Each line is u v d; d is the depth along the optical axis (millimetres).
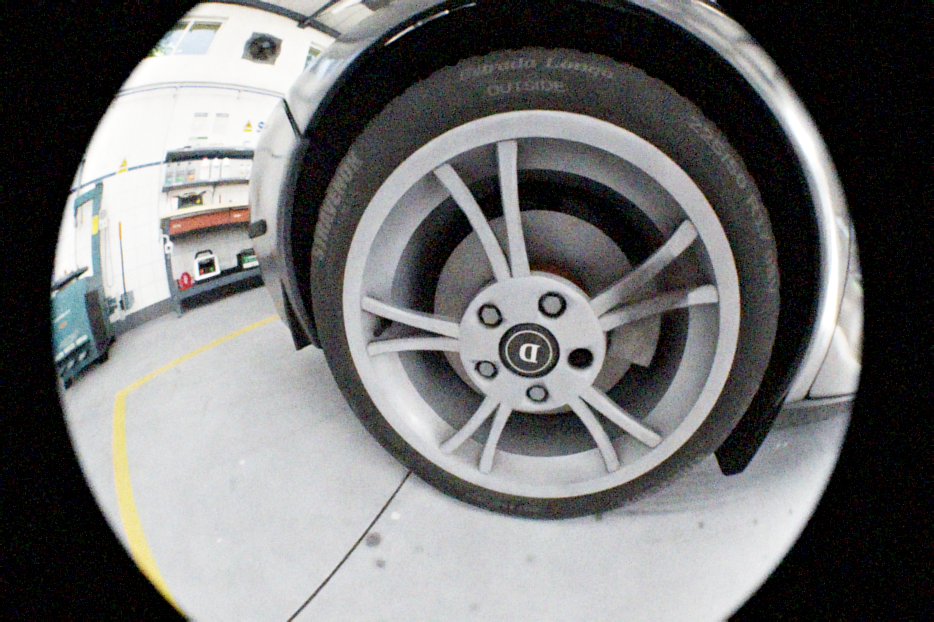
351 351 320
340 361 331
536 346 247
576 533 275
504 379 274
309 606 127
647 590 122
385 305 296
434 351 461
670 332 241
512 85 146
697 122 92
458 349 286
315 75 187
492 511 341
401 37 161
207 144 1214
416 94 177
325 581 182
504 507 303
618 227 375
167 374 541
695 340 185
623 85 109
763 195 112
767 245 92
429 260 438
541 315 236
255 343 906
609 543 238
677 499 265
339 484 372
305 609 119
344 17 1518
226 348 832
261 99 1547
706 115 125
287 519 269
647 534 225
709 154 99
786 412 102
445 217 314
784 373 108
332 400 616
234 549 160
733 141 113
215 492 248
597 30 114
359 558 237
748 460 130
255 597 95
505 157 188
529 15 124
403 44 170
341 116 252
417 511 340
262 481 327
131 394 331
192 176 1182
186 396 477
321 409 575
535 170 217
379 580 207
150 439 248
